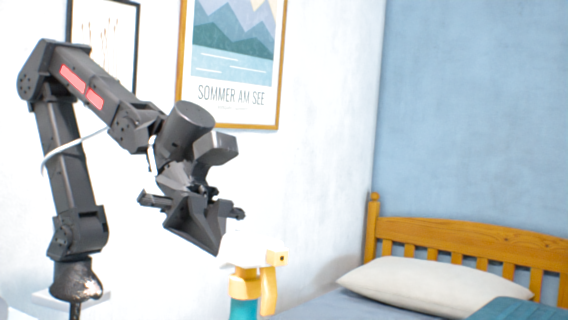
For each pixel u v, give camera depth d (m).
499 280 2.403
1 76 1.334
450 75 2.726
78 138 0.995
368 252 2.923
